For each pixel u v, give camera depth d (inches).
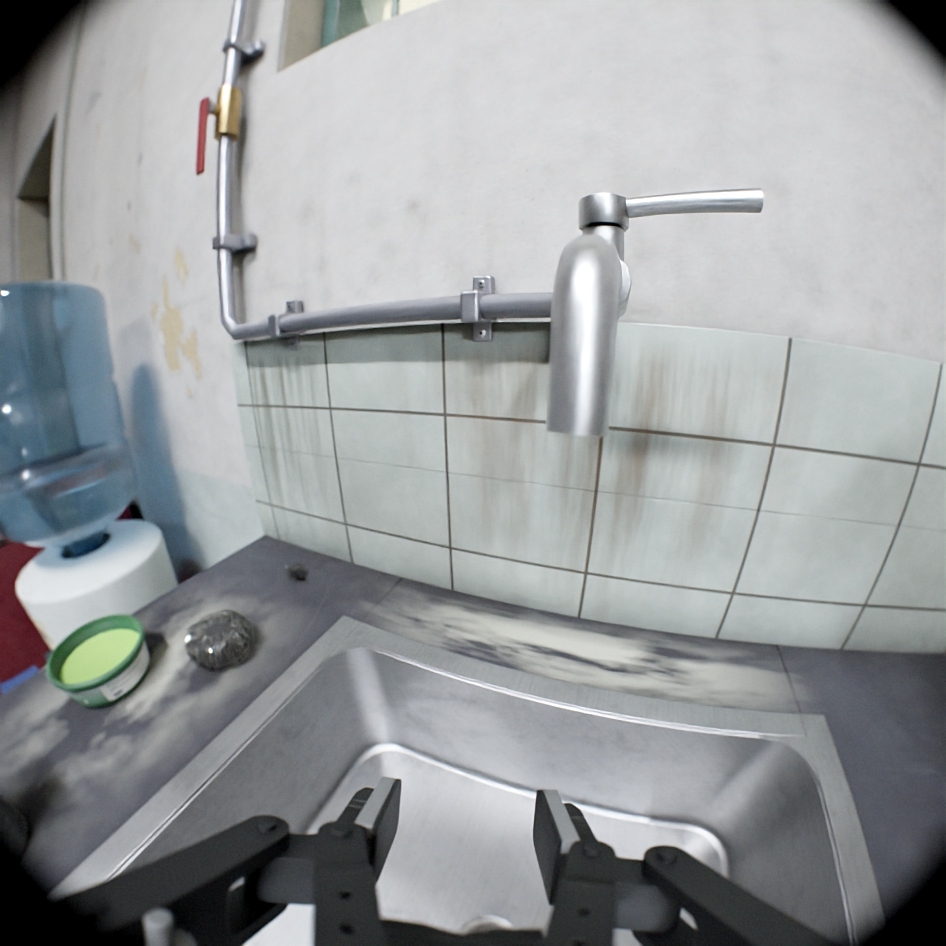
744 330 10.15
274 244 15.36
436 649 13.34
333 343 15.23
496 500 14.71
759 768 8.72
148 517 30.63
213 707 9.85
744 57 7.02
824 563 10.65
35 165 28.29
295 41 12.49
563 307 3.94
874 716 7.95
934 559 8.76
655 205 6.39
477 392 13.62
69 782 5.79
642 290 10.97
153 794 6.52
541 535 14.48
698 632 13.27
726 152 8.50
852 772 6.56
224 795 7.75
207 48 12.93
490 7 8.89
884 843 4.39
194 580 16.47
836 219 7.85
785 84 6.88
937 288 6.98
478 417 13.91
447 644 13.75
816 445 9.83
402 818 11.61
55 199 24.79
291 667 11.97
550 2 8.24
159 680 10.35
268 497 20.12
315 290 15.31
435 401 14.34
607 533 13.47
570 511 13.74
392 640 13.71
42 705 7.69
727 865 8.52
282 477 19.07
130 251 20.27
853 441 9.28
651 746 10.11
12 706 7.09
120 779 6.56
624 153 9.65
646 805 10.94
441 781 13.32
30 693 7.89
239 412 18.96
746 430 10.63
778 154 7.89
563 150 10.26
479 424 13.98
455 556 16.32
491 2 8.79
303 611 15.16
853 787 6.14
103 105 17.66
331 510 18.34
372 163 12.55
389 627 14.57
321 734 12.03
